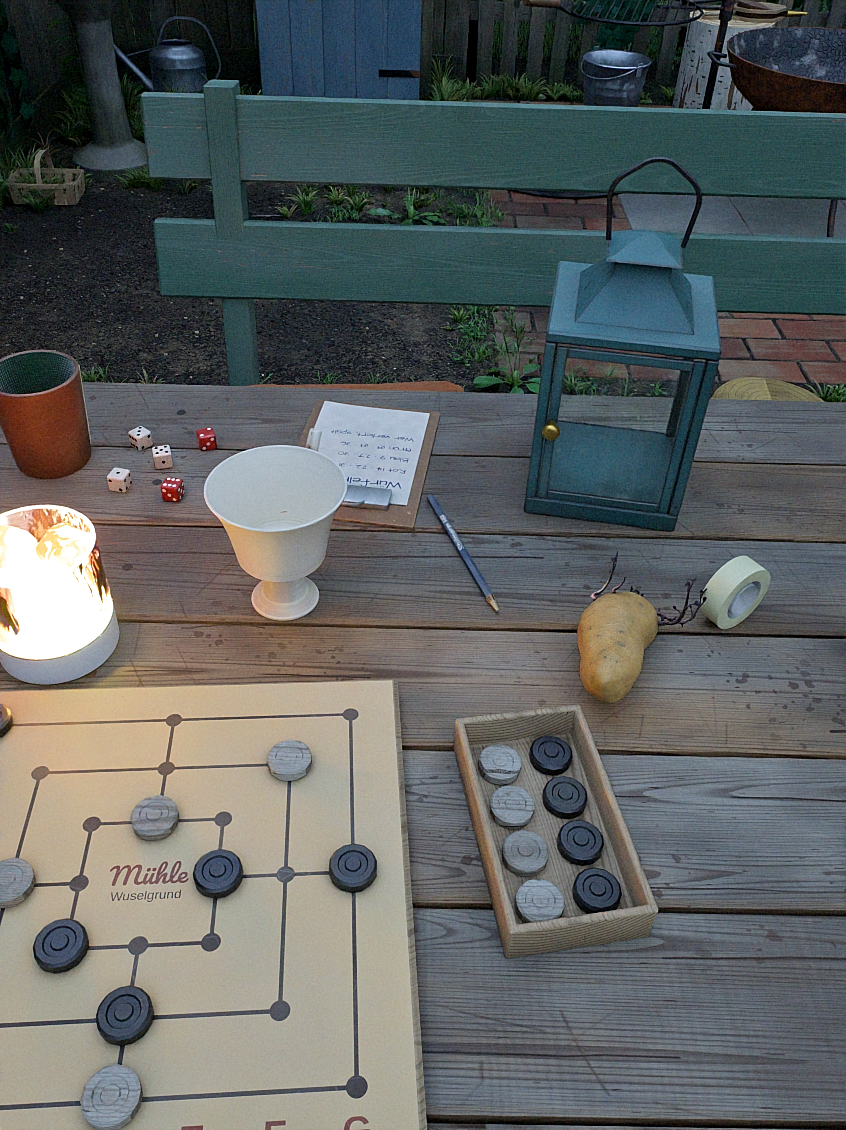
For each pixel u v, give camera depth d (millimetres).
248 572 700
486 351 2503
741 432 945
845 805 621
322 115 1310
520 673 699
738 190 1358
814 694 691
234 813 585
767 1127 489
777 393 1339
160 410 946
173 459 885
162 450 868
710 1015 517
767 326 2696
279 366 2464
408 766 634
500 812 593
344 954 520
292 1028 490
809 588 776
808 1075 496
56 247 2963
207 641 714
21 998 498
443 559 791
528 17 4108
